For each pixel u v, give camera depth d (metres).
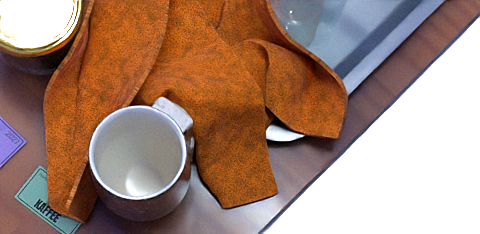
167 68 0.885
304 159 0.897
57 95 0.902
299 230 0.430
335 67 0.923
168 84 0.851
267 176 0.889
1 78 0.924
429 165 0.438
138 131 0.864
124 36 0.897
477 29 0.458
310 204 0.434
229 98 0.854
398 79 0.920
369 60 0.911
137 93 0.873
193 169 0.895
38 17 0.864
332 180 0.437
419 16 0.924
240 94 0.858
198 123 0.851
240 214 0.882
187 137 0.836
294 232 0.430
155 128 0.851
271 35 0.912
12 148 0.902
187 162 0.802
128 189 0.884
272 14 0.879
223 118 0.862
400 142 0.442
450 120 0.445
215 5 0.910
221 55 0.883
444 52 0.455
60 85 0.903
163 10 0.879
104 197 0.815
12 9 0.867
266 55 0.892
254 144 0.885
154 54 0.867
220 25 0.903
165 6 0.878
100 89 0.899
